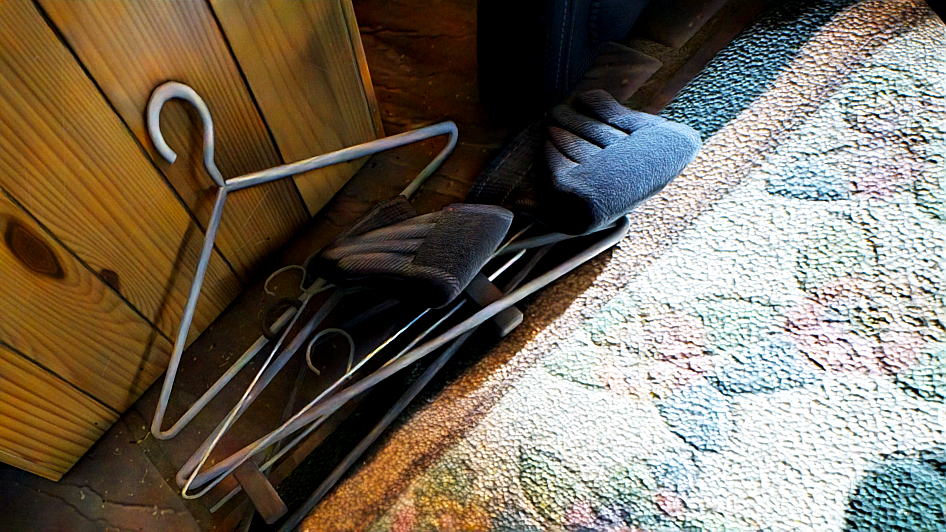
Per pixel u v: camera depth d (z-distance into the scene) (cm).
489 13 38.7
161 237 43.7
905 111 34.7
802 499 31.6
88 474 54.8
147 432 53.5
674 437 34.8
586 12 38.8
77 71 33.4
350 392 39.9
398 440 41.8
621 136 36.9
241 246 48.9
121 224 41.1
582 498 35.9
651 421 35.5
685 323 36.3
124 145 37.6
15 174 35.0
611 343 37.7
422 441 41.1
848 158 35.3
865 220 34.0
